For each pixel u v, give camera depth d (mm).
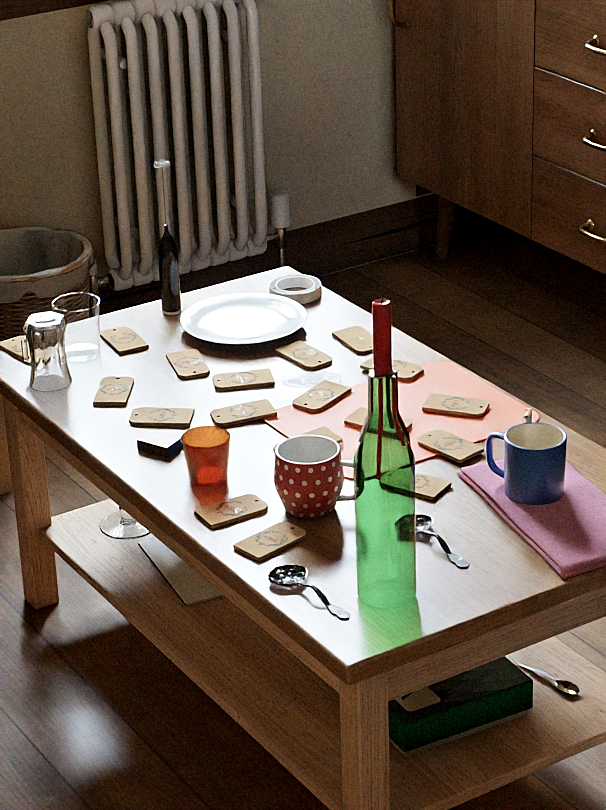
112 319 3309
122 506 2959
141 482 2801
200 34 4169
